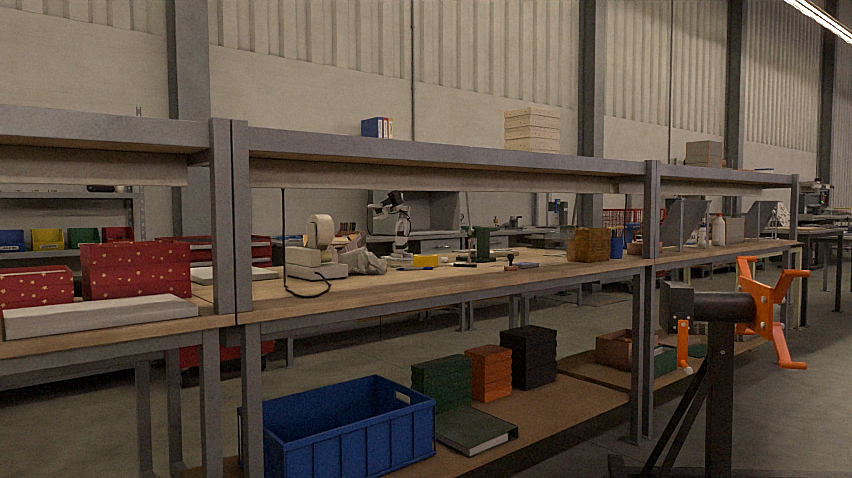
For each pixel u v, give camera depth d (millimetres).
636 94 7949
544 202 6711
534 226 6440
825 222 10264
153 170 1377
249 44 4332
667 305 1818
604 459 2444
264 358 3782
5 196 3034
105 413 3017
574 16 6938
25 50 3400
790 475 1999
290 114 4540
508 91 6216
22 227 3429
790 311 5771
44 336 1082
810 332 4828
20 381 1328
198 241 3487
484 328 5048
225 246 1284
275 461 1691
